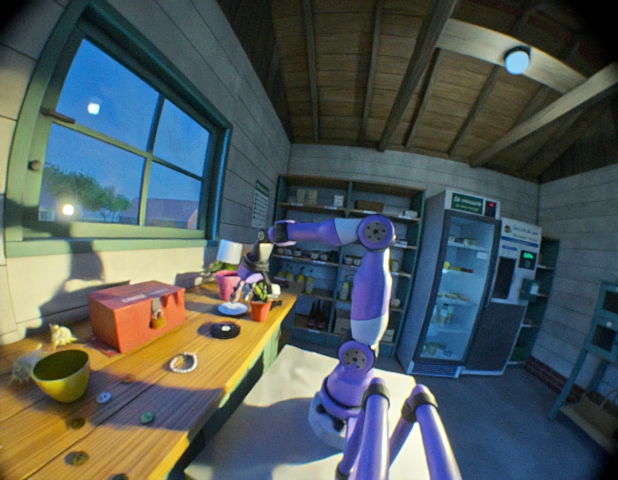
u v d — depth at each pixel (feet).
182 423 0.750
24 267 0.799
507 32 1.960
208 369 1.208
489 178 5.554
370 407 0.380
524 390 3.631
